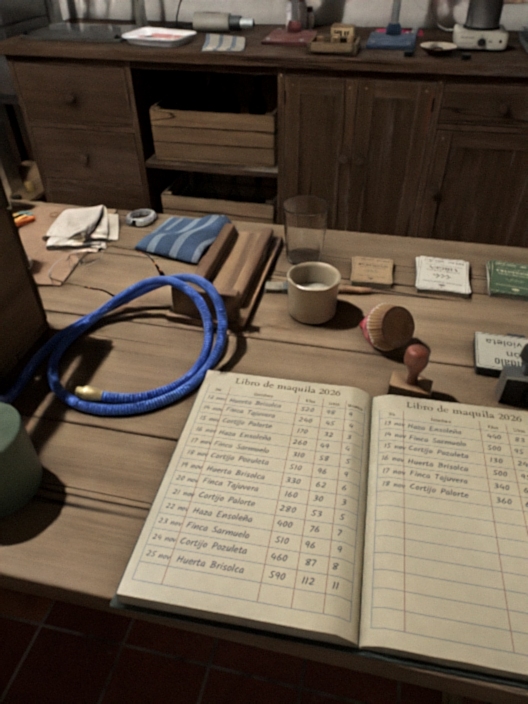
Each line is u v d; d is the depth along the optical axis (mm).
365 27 2244
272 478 571
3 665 1178
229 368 737
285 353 760
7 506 555
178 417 668
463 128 1890
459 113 1864
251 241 983
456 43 1869
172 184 2446
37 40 2091
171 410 677
